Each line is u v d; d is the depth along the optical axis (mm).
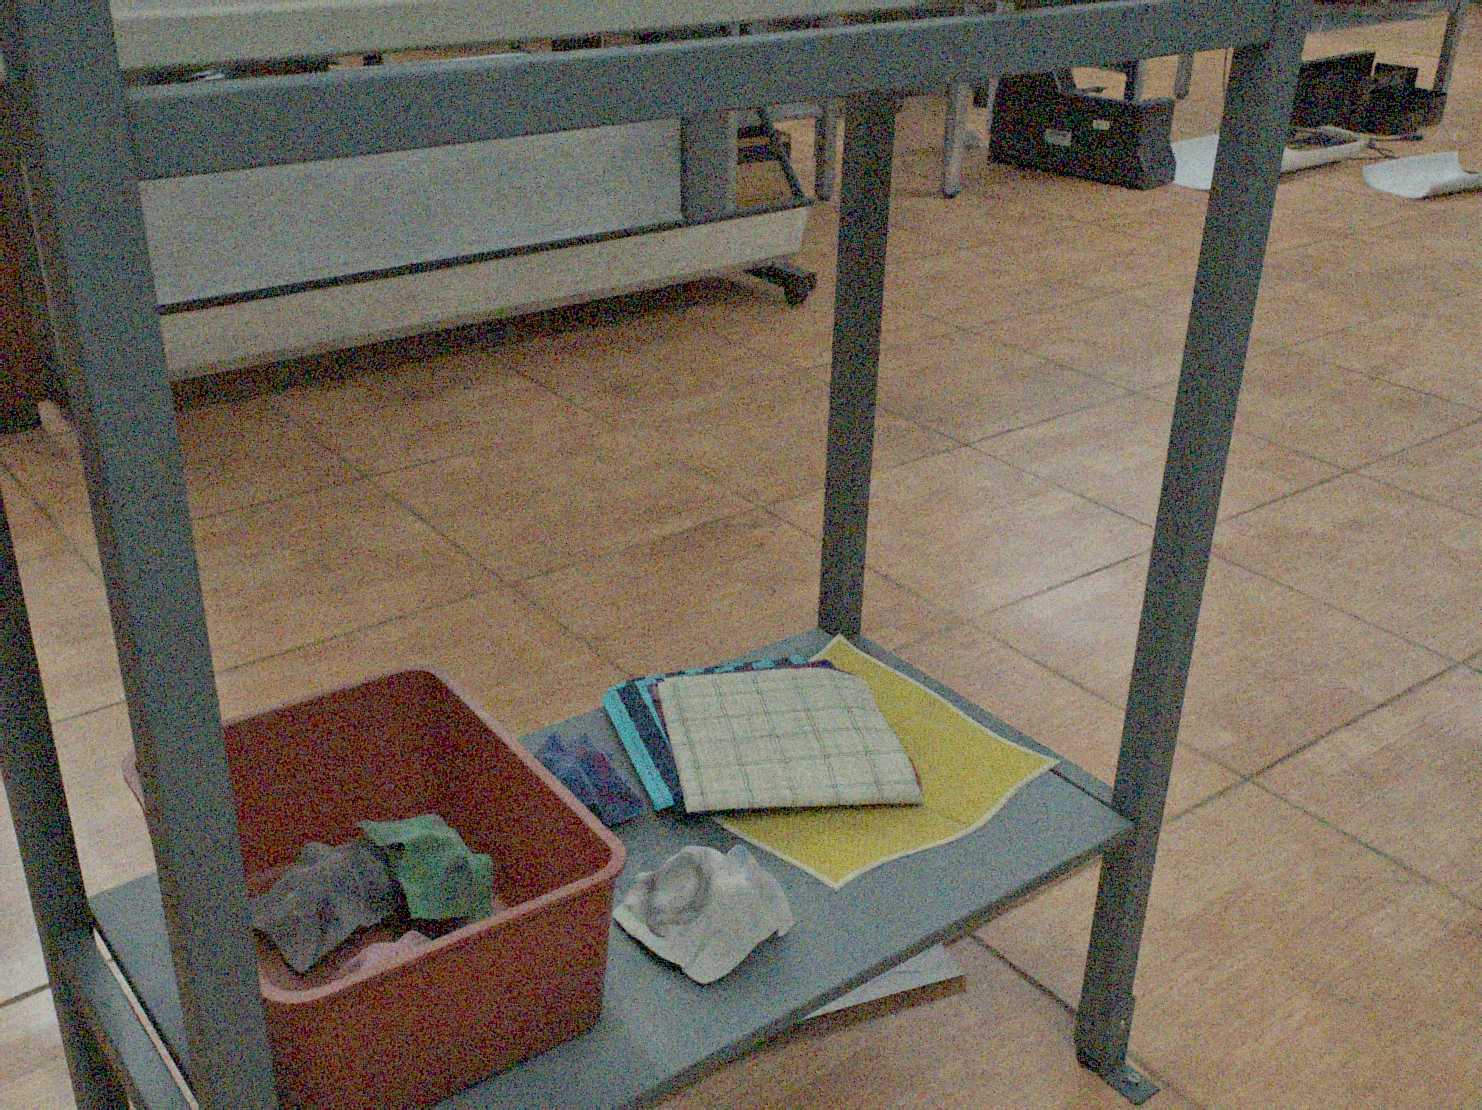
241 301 2237
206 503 2102
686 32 3012
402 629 1803
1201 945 1340
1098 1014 1181
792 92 667
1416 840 1483
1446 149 4389
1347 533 2097
